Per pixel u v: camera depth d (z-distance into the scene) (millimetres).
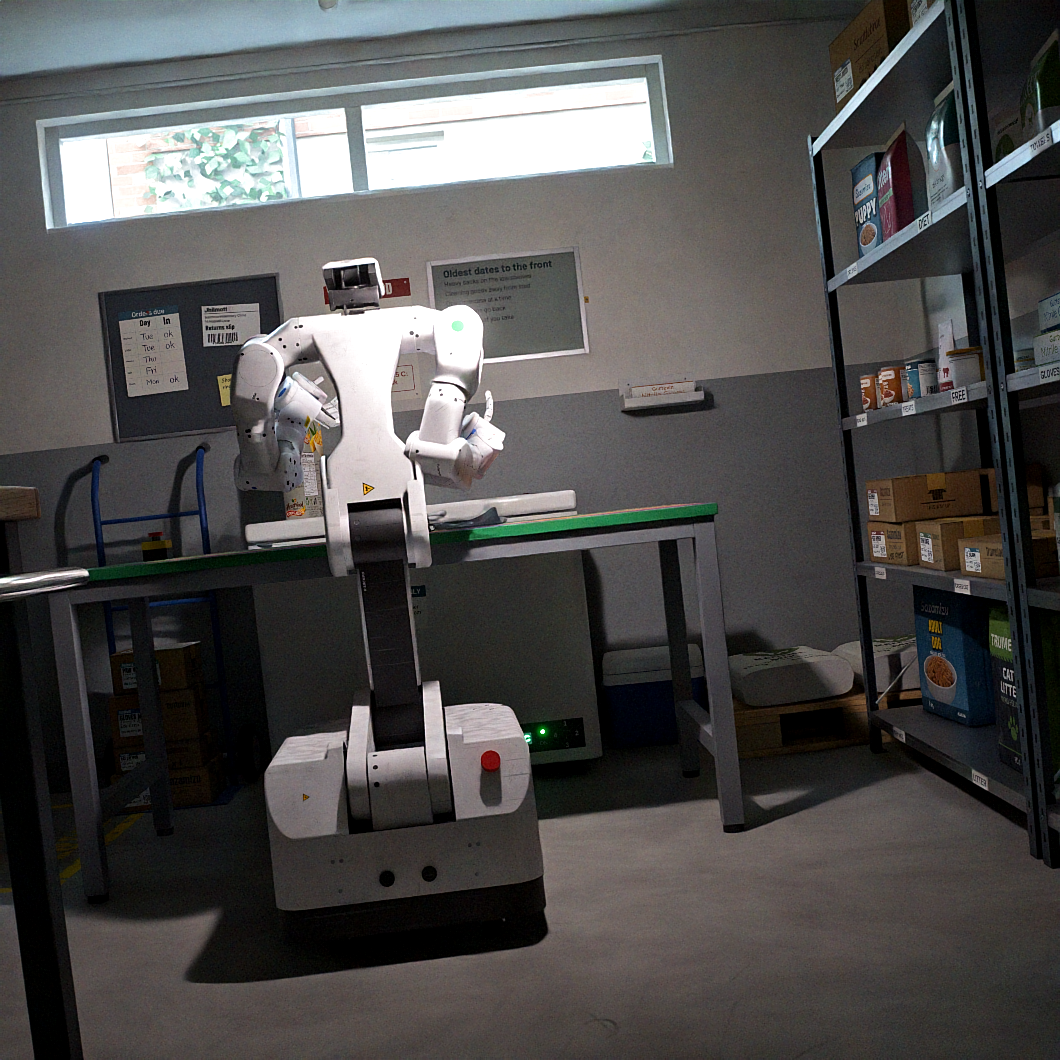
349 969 2398
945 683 3515
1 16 3909
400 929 2448
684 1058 1865
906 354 4506
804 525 4542
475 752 2516
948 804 3104
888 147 3425
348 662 3887
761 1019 1973
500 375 4509
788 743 3935
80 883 3225
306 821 2445
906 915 2363
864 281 3724
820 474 4540
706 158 4510
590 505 4524
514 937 2484
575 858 2996
